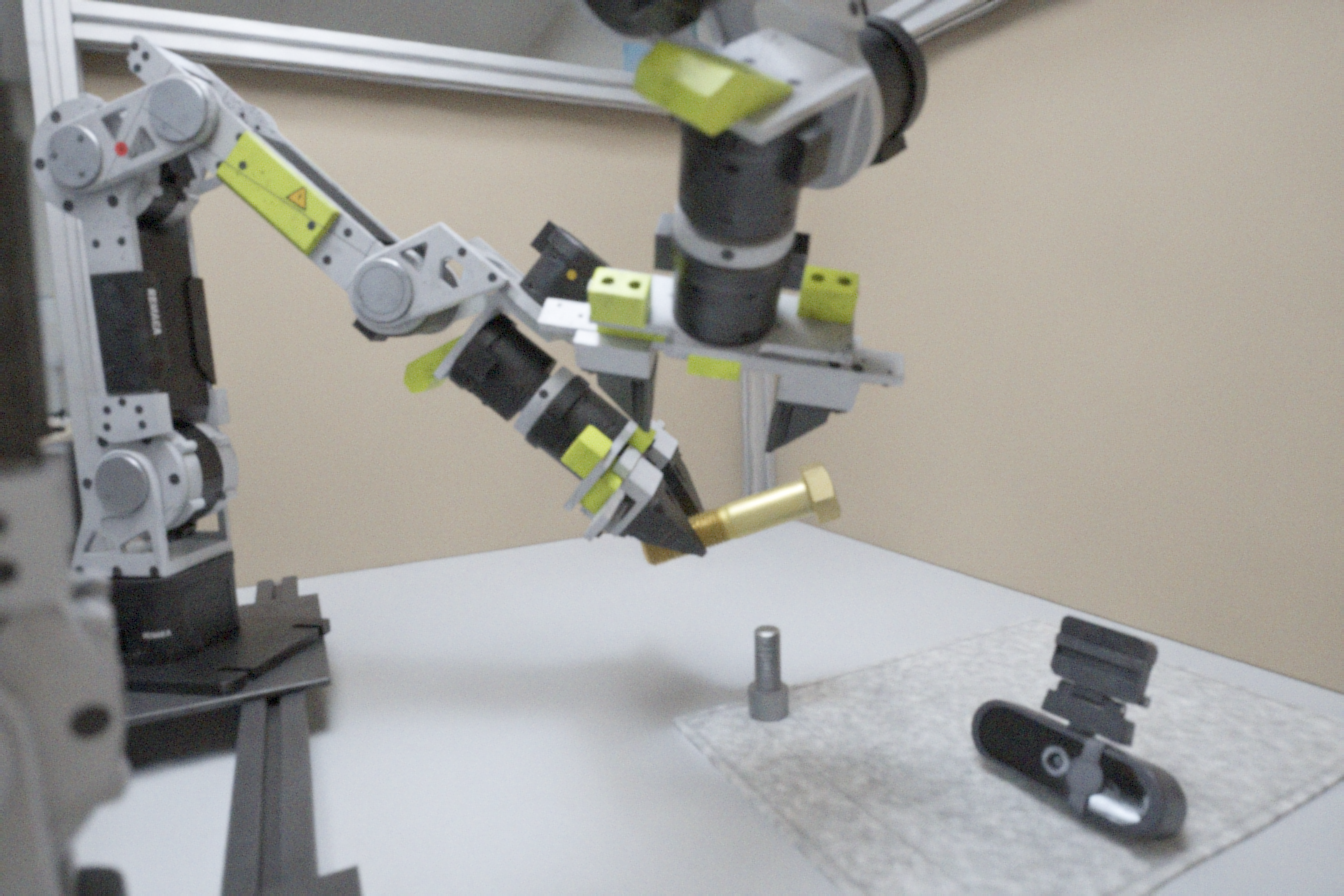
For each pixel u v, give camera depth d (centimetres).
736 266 35.3
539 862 41.5
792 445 118.1
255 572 93.6
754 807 45.8
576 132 106.8
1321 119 55.1
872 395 101.0
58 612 18.3
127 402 53.7
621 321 39.8
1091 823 42.4
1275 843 40.6
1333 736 50.3
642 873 40.4
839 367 40.3
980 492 86.3
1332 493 56.5
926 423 92.8
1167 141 64.9
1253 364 60.5
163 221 57.1
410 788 49.0
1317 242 56.0
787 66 32.5
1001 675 61.5
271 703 54.2
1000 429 83.2
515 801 47.2
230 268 89.4
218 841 44.0
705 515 55.8
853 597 82.8
